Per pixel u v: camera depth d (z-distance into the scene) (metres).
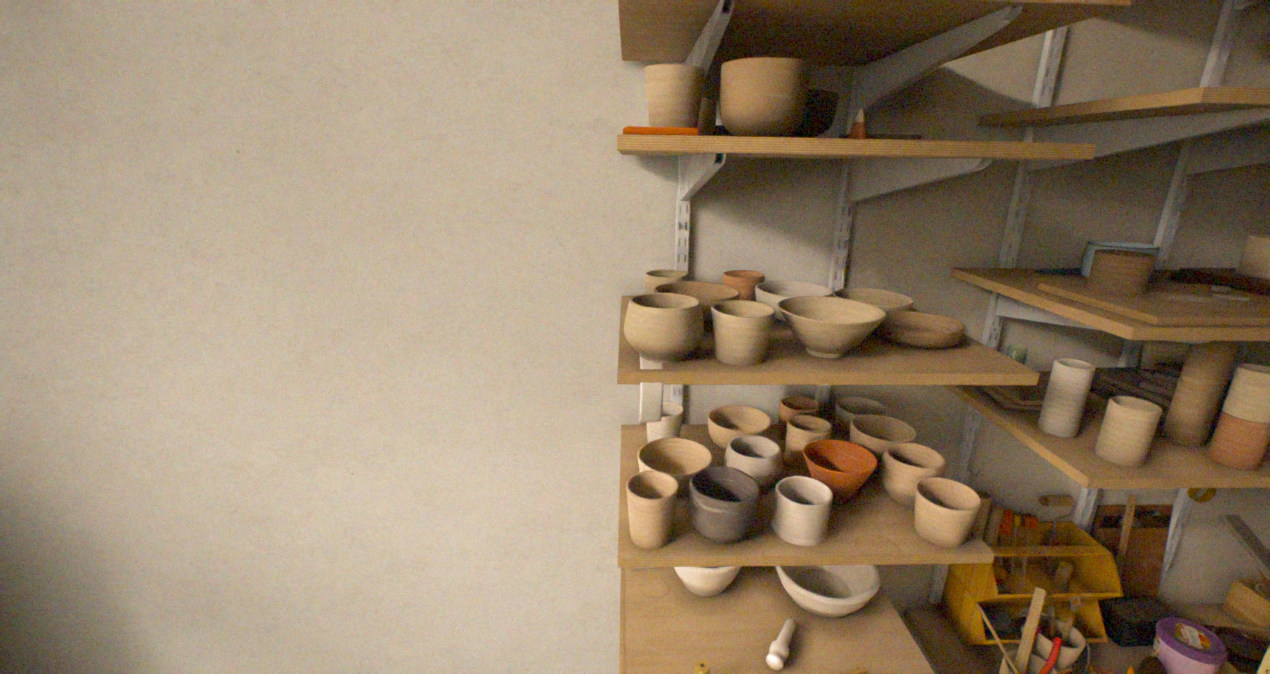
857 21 0.698
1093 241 1.064
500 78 1.017
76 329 1.130
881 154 0.650
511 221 1.096
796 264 1.143
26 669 1.387
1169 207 1.124
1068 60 1.043
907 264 1.152
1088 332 1.213
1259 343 1.236
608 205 1.093
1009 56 1.037
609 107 1.039
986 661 1.271
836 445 0.994
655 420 0.751
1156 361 1.130
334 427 1.217
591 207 1.093
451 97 1.024
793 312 0.840
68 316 1.121
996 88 1.053
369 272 1.116
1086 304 0.848
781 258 1.138
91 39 0.974
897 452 0.996
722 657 1.015
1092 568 1.292
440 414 1.217
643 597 1.151
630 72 1.022
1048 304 0.876
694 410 1.236
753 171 1.084
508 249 1.112
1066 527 1.357
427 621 1.387
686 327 0.725
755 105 0.654
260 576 1.328
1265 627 1.305
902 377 0.738
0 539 1.272
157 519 1.271
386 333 1.156
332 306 1.135
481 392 1.204
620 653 1.034
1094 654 1.295
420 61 1.004
